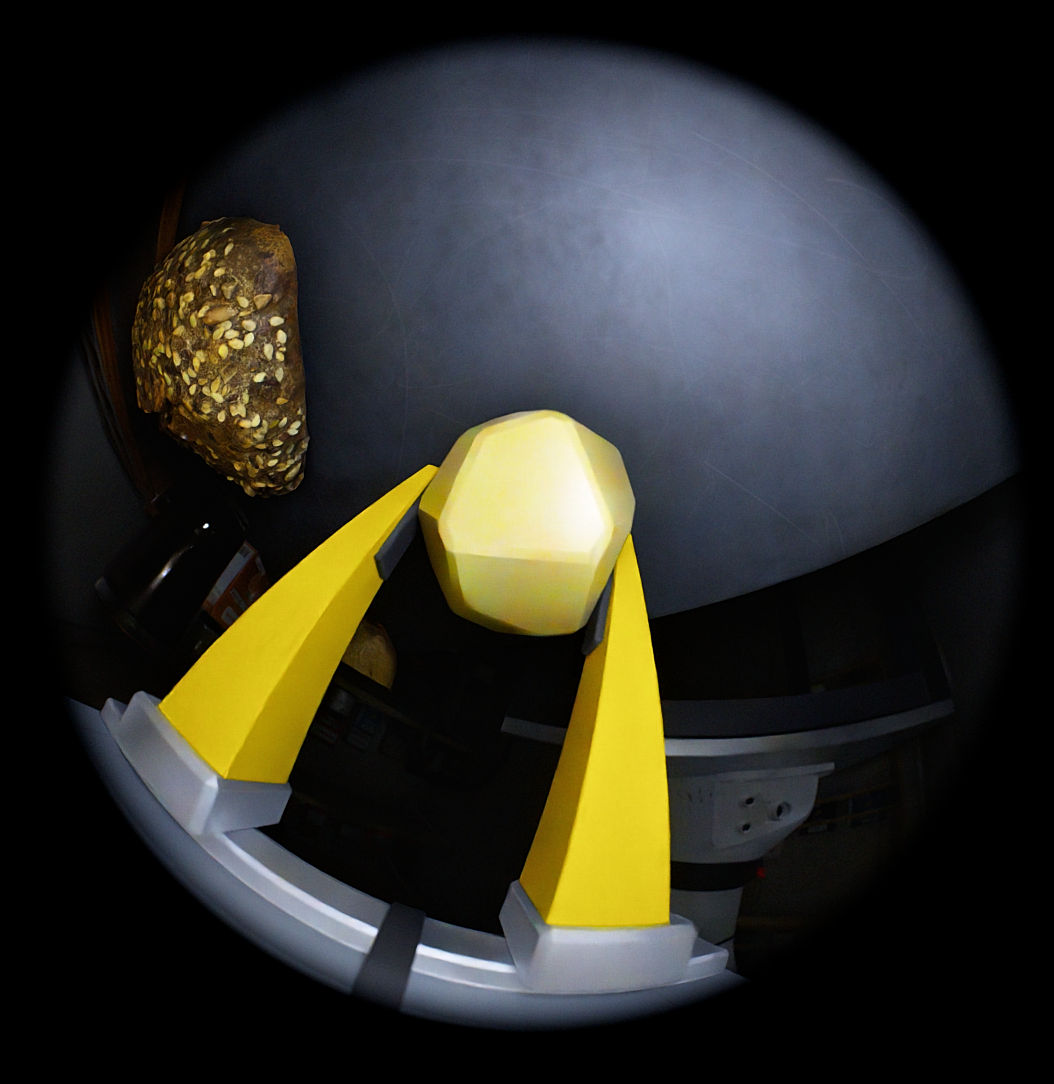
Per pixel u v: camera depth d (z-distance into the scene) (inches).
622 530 2.28
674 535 3.38
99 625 7.90
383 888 19.37
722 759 7.18
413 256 2.04
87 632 6.01
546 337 2.38
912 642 5.88
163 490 6.66
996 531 4.39
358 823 20.75
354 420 3.50
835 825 10.48
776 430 2.25
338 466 4.16
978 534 5.97
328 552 2.25
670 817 9.85
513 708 10.33
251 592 8.78
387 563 2.63
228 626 7.71
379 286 2.28
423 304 2.37
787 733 6.72
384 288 2.29
